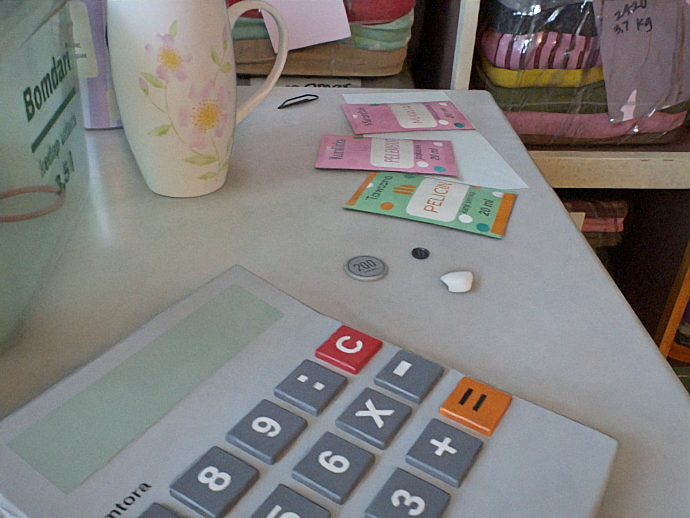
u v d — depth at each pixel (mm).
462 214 445
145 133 427
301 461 241
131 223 430
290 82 771
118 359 275
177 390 268
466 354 335
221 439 252
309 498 232
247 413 264
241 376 280
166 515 221
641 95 773
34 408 250
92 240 412
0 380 309
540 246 424
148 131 425
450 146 547
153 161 441
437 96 652
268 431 252
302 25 713
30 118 337
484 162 527
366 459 242
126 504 227
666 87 770
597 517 259
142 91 410
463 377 280
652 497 267
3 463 232
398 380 277
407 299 372
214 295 314
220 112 433
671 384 322
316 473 236
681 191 912
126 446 245
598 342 346
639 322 364
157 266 390
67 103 398
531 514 230
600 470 247
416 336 345
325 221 441
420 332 348
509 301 374
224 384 275
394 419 259
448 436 253
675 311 933
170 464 242
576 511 232
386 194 466
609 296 381
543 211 463
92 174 486
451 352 336
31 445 238
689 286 910
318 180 492
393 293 376
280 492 229
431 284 385
